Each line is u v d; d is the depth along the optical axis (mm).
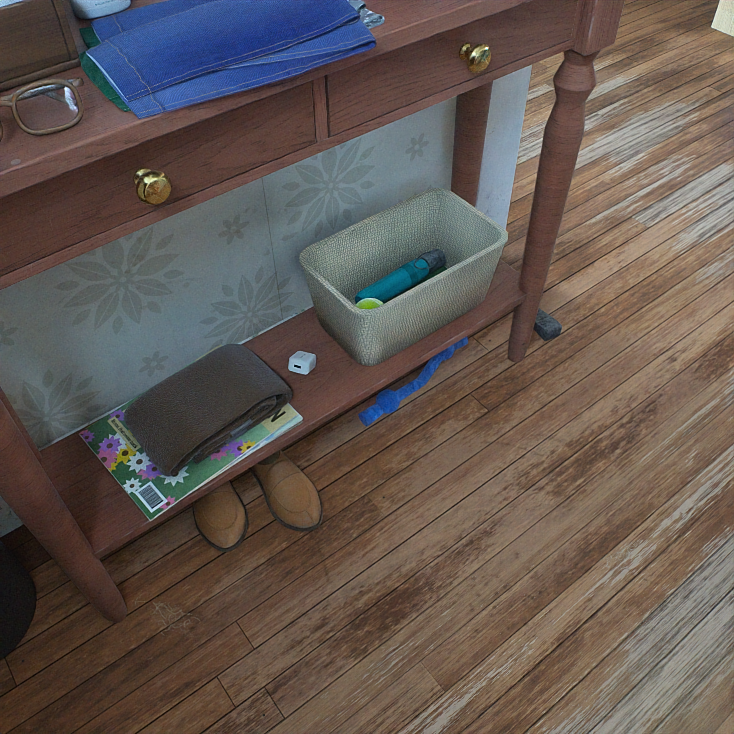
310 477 1296
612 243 1720
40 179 572
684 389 1418
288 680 1061
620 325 1538
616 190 1862
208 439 1056
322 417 1138
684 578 1157
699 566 1170
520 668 1068
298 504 1218
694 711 1021
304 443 1346
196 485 1039
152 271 1101
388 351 1192
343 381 1184
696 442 1334
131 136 599
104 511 1029
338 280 1253
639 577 1160
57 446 1105
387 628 1112
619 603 1131
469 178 1307
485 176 1458
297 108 735
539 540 1207
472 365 1468
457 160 1287
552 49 934
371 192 1301
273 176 1136
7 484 783
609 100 2171
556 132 1063
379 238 1259
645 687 1045
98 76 637
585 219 1783
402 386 1434
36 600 1147
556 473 1294
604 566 1174
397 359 1215
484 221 1224
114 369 1175
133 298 1110
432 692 1047
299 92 725
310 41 662
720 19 2473
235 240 1168
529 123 2086
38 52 633
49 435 1173
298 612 1130
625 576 1161
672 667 1064
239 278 1227
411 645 1093
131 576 1173
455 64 838
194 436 1039
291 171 1152
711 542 1198
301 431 1124
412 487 1279
